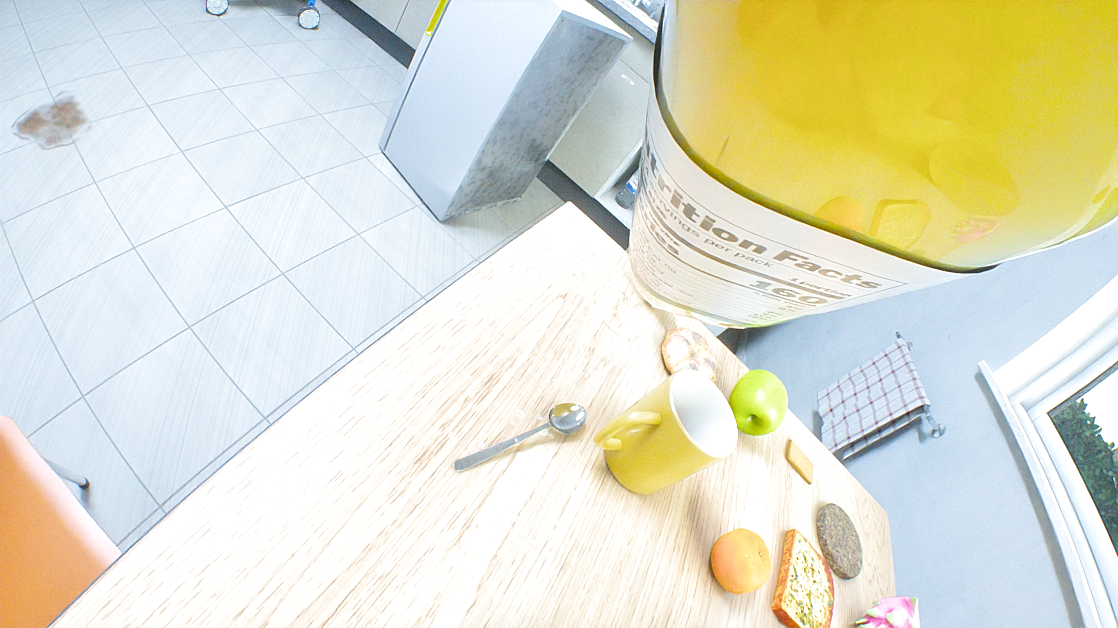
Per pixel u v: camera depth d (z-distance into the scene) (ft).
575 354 1.501
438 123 4.709
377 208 4.787
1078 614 1.076
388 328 3.976
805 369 5.303
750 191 0.181
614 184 7.278
